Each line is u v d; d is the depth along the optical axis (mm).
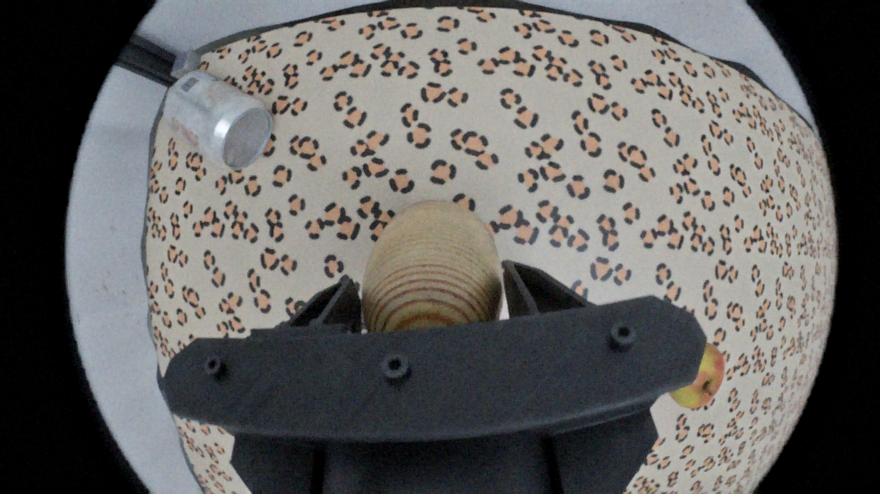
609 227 262
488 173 264
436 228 131
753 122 248
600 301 265
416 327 108
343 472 57
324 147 269
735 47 208
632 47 253
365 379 52
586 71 257
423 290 108
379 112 266
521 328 58
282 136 270
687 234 259
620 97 257
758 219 254
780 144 246
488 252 136
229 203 274
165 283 282
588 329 56
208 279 278
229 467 289
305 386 52
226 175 273
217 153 217
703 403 214
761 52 188
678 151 256
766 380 259
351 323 118
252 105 223
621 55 254
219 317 279
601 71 256
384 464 55
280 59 267
